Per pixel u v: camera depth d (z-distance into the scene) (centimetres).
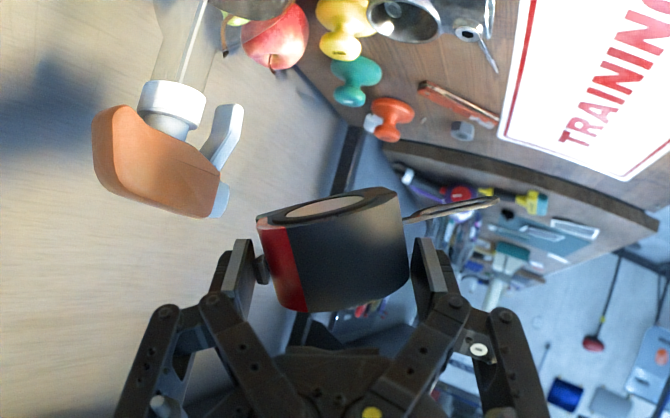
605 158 31.5
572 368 319.8
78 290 32.8
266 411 10.1
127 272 36.9
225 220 46.5
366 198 14.9
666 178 26.2
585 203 56.0
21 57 19.8
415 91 39.0
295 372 11.8
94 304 34.9
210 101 36.4
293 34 27.7
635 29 12.3
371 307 103.6
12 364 29.4
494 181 69.6
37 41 20.1
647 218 48.4
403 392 9.8
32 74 21.2
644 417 272.2
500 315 11.5
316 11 26.9
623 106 20.9
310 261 14.7
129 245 35.8
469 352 12.9
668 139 20.3
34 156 24.4
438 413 10.1
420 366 10.5
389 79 38.3
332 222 13.7
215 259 47.8
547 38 19.1
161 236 38.9
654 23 10.7
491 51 24.8
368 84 38.8
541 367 339.3
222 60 35.0
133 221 35.1
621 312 283.8
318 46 35.5
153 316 14.3
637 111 20.2
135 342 41.4
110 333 37.9
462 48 26.4
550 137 34.7
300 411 10.0
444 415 10.1
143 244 37.2
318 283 15.1
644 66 14.8
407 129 52.4
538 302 335.8
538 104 29.4
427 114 44.3
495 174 65.7
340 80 42.9
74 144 26.7
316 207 16.5
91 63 24.4
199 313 14.7
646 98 17.8
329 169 64.3
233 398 11.6
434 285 13.2
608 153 30.1
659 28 10.7
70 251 30.6
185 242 42.2
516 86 28.3
